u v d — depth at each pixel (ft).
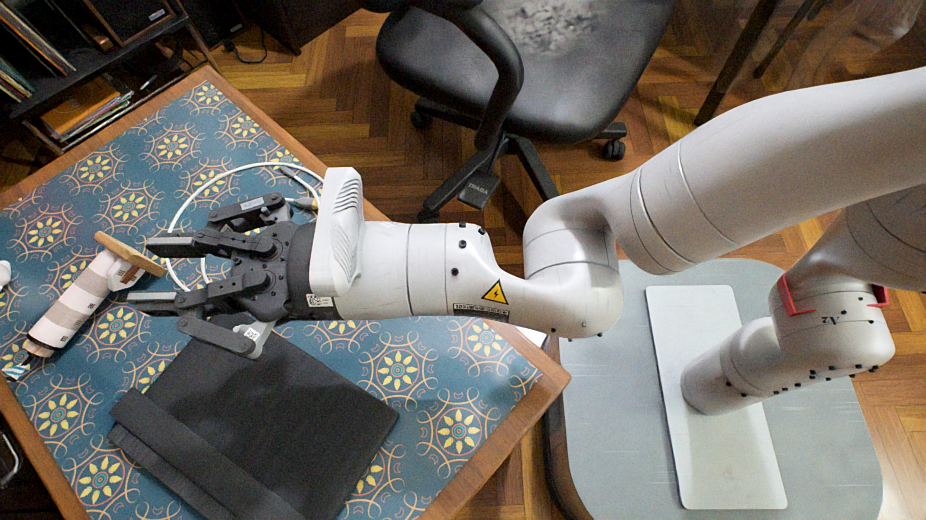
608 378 2.485
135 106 4.318
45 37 4.084
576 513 2.714
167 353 1.699
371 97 4.735
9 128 4.674
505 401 1.596
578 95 2.562
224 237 1.150
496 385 1.620
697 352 2.500
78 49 4.007
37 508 1.804
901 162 0.601
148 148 2.116
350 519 1.453
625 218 0.890
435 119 4.588
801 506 2.205
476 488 1.495
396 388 1.624
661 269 0.908
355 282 1.044
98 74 3.928
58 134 4.039
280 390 1.579
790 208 0.718
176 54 4.418
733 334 1.966
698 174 0.773
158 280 1.827
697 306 2.612
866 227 1.013
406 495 1.478
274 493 1.441
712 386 2.113
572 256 1.039
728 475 2.240
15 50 4.022
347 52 5.025
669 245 0.858
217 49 5.096
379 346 1.690
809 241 3.910
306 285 1.047
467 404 1.595
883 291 1.469
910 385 3.387
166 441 1.506
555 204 1.082
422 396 1.610
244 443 1.508
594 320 1.029
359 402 1.557
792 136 0.663
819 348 1.452
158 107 2.237
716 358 2.047
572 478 2.281
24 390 1.653
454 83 2.667
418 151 4.422
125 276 1.728
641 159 4.317
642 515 2.205
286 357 1.629
